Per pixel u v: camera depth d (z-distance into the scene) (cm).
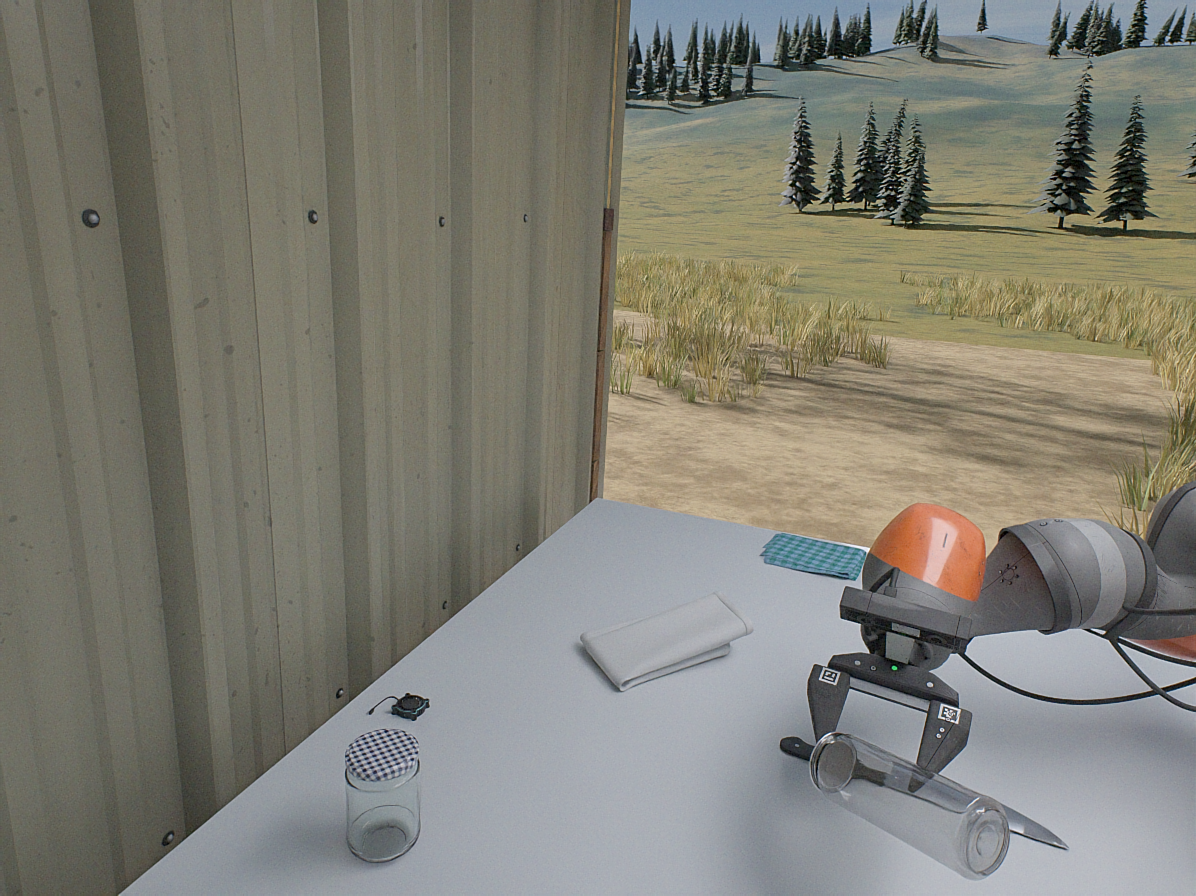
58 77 71.8
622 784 97.5
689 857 87.3
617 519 178.6
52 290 73.3
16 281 70.8
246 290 94.3
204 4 83.8
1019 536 100.9
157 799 94.1
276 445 103.3
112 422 81.2
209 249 89.2
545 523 191.7
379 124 112.9
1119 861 90.8
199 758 96.5
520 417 170.6
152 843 94.5
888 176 4874.2
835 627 137.2
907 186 4705.6
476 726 106.6
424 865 84.5
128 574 85.6
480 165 133.9
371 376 114.5
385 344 121.6
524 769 99.2
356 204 106.3
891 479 485.5
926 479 489.1
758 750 105.0
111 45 74.5
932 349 977.7
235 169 90.3
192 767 96.6
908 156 4722.4
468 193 133.0
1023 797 99.6
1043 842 92.7
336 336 110.4
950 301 1342.7
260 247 96.0
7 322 70.6
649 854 87.4
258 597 103.7
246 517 99.6
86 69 74.0
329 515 115.5
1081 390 778.0
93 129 75.3
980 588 96.0
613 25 178.5
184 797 97.4
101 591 82.4
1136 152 4136.9
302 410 106.2
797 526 404.8
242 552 100.3
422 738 103.8
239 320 93.9
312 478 110.1
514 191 152.1
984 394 738.3
